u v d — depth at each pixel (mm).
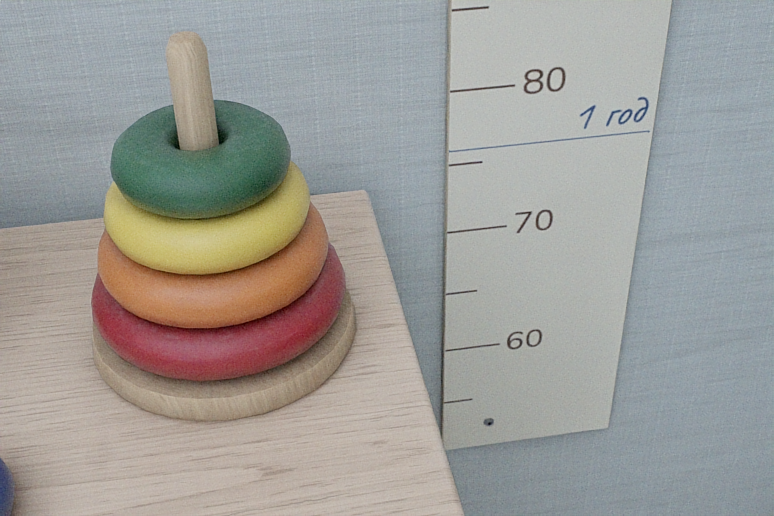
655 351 777
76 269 563
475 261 690
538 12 592
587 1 593
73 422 470
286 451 453
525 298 716
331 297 482
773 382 819
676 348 779
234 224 438
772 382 818
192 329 458
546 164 654
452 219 667
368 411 472
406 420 467
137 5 559
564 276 710
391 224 670
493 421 779
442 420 773
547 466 832
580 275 712
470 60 603
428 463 446
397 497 431
